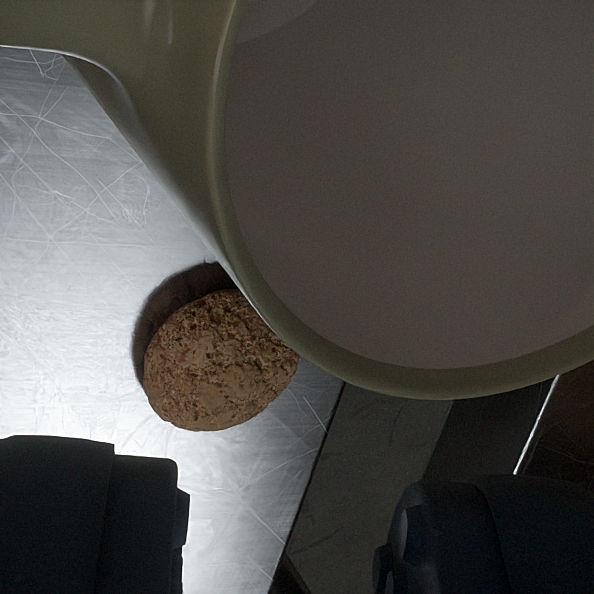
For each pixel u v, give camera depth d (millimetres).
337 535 1755
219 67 136
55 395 305
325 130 243
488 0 242
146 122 157
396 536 72
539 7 231
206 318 301
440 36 248
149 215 290
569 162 214
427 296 198
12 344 292
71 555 57
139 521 61
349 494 1722
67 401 308
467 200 218
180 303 307
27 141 267
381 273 202
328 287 191
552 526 64
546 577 60
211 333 301
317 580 1787
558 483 68
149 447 327
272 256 190
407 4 259
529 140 221
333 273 197
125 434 321
